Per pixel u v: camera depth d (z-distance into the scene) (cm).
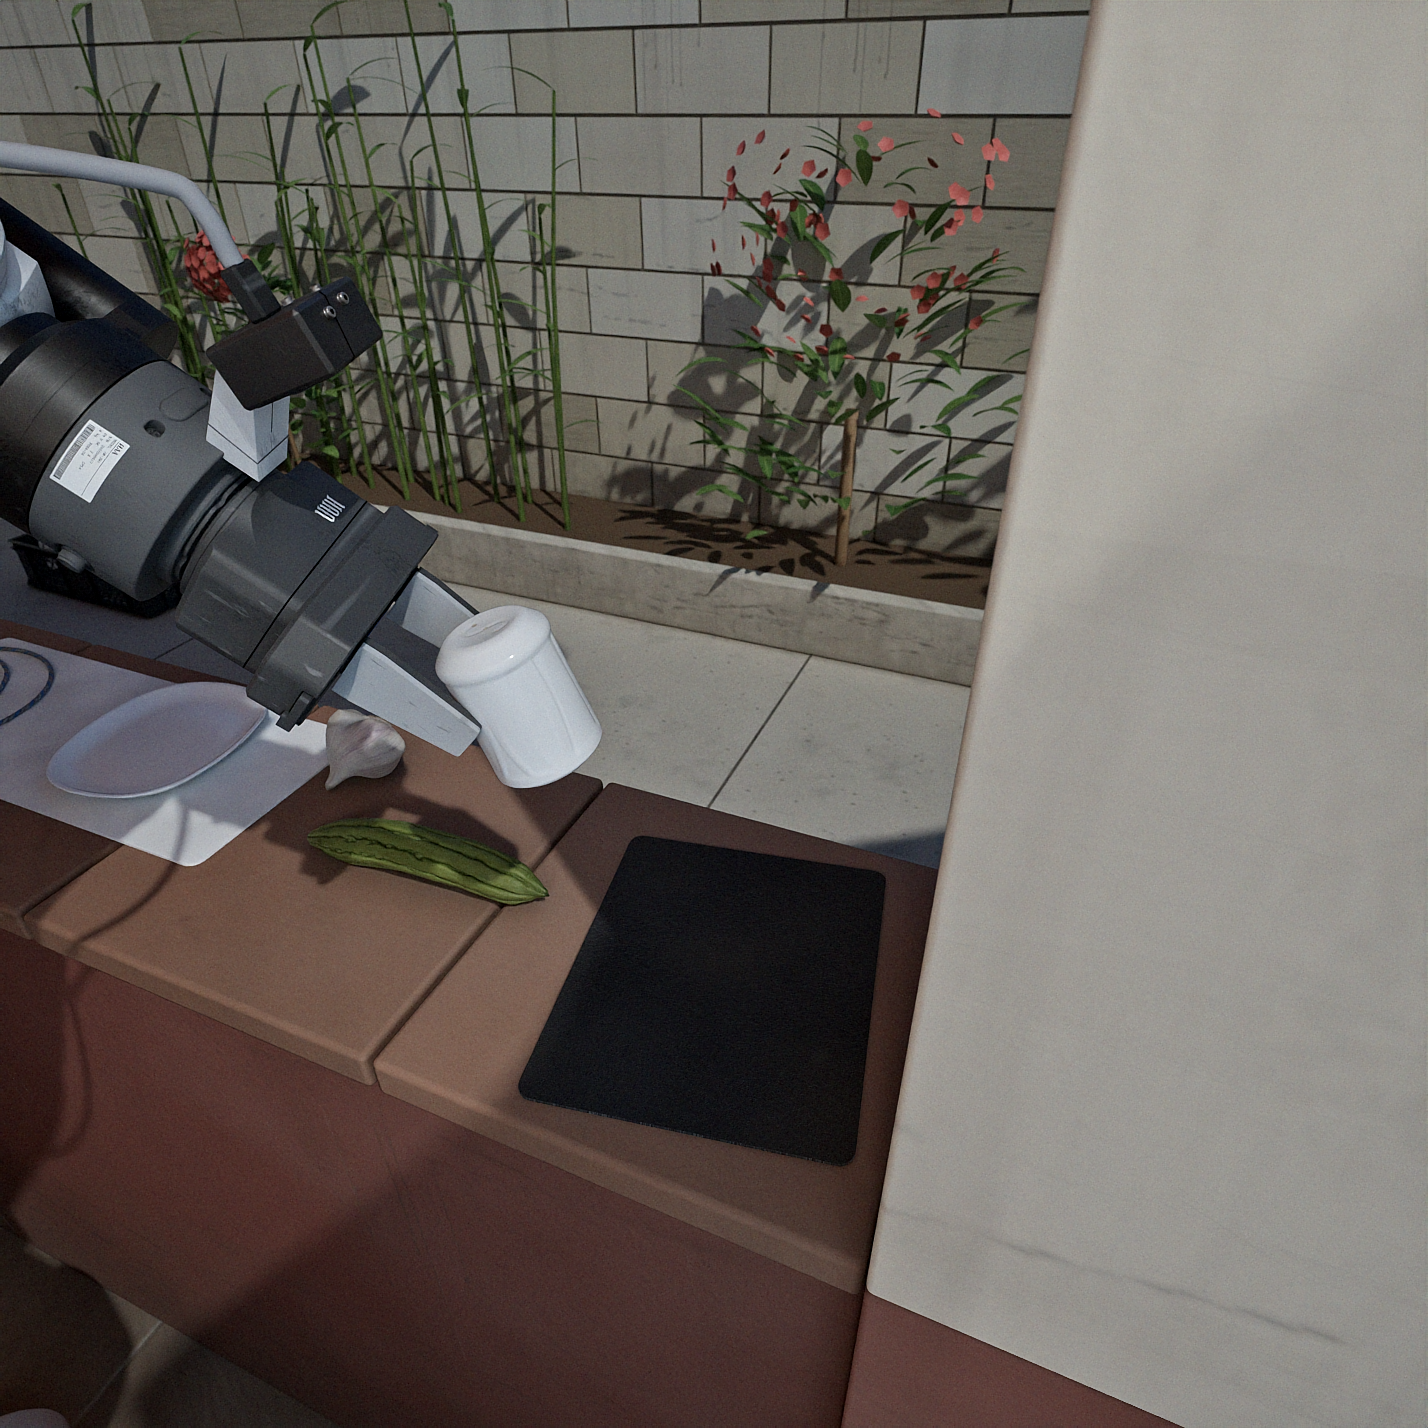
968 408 267.7
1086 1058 29.6
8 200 370.3
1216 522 20.0
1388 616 19.7
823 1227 45.3
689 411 302.2
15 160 28.2
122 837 69.1
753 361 239.7
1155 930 26.1
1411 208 16.2
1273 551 19.9
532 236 292.4
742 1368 59.4
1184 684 22.1
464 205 296.0
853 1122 49.6
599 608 298.4
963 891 28.1
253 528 36.2
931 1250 38.7
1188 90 16.6
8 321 33.8
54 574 323.0
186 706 83.1
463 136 285.2
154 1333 124.3
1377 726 20.9
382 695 39.3
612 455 322.0
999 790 25.7
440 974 59.0
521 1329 71.7
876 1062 53.0
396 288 294.3
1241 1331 33.6
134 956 59.8
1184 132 16.9
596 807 72.3
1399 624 19.7
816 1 231.8
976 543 287.3
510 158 282.4
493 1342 75.9
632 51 254.3
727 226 267.8
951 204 243.5
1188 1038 27.6
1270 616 20.6
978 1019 30.6
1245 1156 29.1
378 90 287.6
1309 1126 27.5
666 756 233.8
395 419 350.9
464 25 267.7
